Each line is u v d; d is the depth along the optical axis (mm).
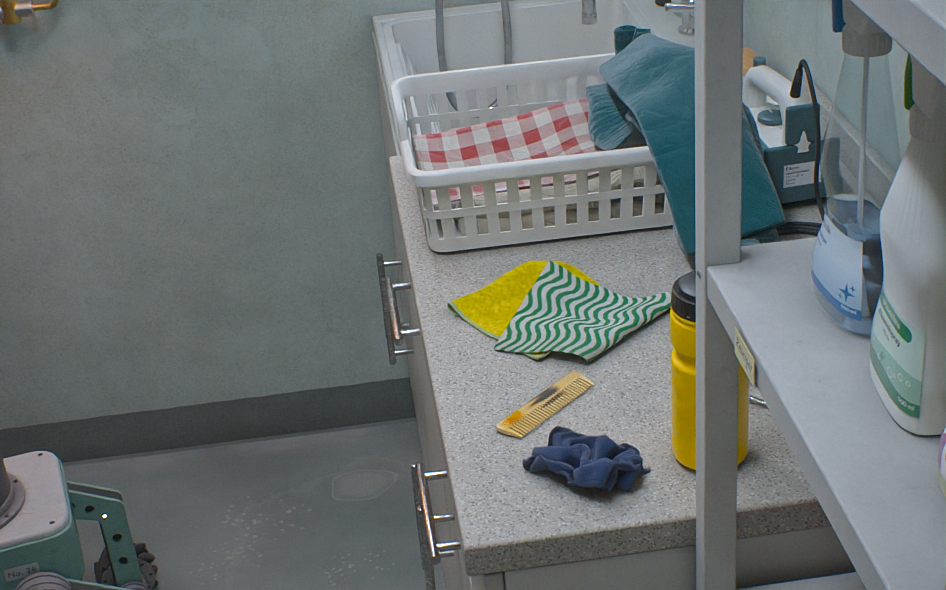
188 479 3071
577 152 2002
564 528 1389
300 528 2902
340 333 3090
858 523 919
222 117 2839
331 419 3185
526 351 1654
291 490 3012
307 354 3104
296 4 2753
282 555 2834
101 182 2871
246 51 2783
